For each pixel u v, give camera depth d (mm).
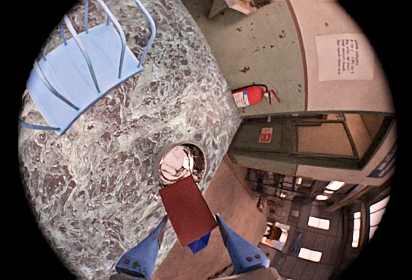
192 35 330
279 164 1387
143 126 246
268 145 1575
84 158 149
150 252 54
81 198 135
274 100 763
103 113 175
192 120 364
